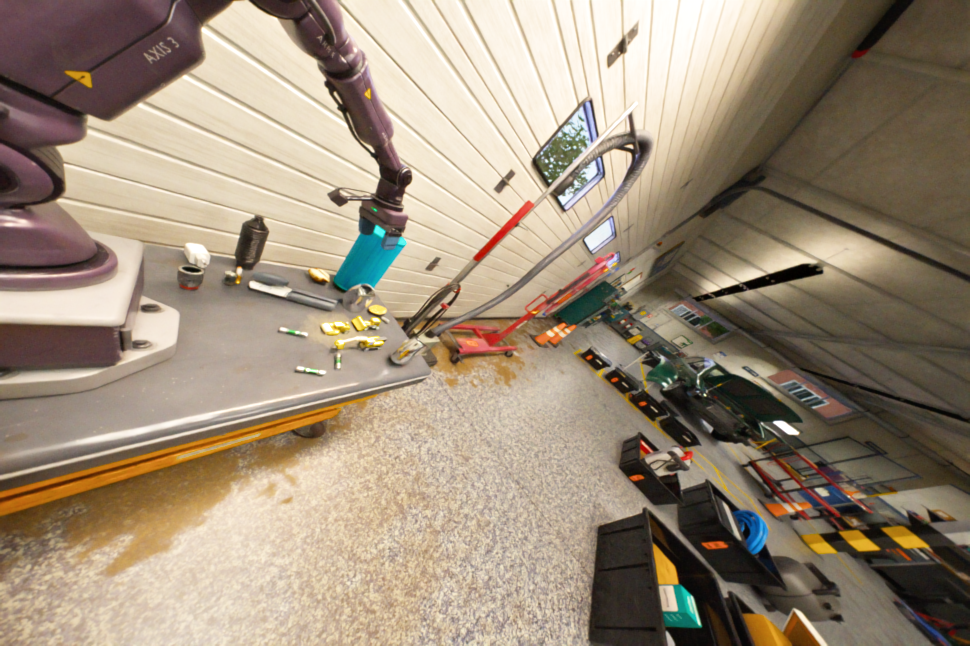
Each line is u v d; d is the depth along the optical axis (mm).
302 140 600
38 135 179
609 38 754
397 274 1238
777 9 983
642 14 741
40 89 166
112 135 458
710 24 889
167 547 510
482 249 882
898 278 3089
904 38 1525
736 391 4757
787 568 1543
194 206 606
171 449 393
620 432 2384
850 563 3574
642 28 778
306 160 638
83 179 484
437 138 756
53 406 285
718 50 1014
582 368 3347
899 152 2017
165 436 328
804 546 2950
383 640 579
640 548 998
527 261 1905
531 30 638
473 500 977
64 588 424
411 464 944
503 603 771
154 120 465
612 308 6237
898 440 7502
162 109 460
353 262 706
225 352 439
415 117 677
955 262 2479
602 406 2653
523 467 1275
